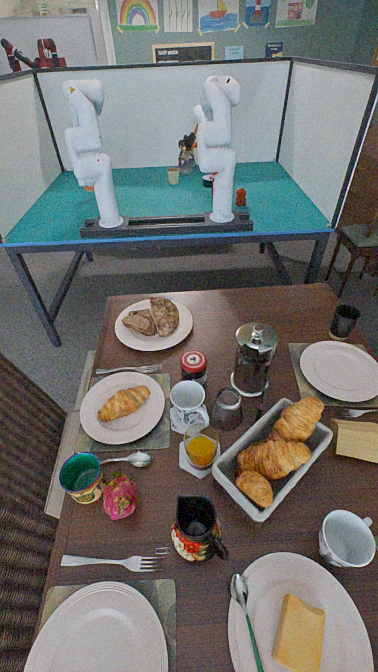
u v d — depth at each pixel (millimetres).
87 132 1309
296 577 563
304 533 625
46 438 1052
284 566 574
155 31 3233
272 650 503
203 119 1688
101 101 1363
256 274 2680
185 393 803
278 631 504
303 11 3189
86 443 777
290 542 615
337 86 1468
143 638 508
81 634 521
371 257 2581
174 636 520
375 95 1180
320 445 653
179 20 3184
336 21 3256
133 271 2785
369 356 928
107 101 2134
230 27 3242
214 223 1536
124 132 2264
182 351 1003
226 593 561
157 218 1618
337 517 577
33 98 2002
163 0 3081
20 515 615
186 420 769
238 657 490
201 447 722
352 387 864
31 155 1941
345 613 524
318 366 923
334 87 1497
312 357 938
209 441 732
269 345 740
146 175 2279
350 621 517
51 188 2142
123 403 798
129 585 571
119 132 2263
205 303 1181
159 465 735
